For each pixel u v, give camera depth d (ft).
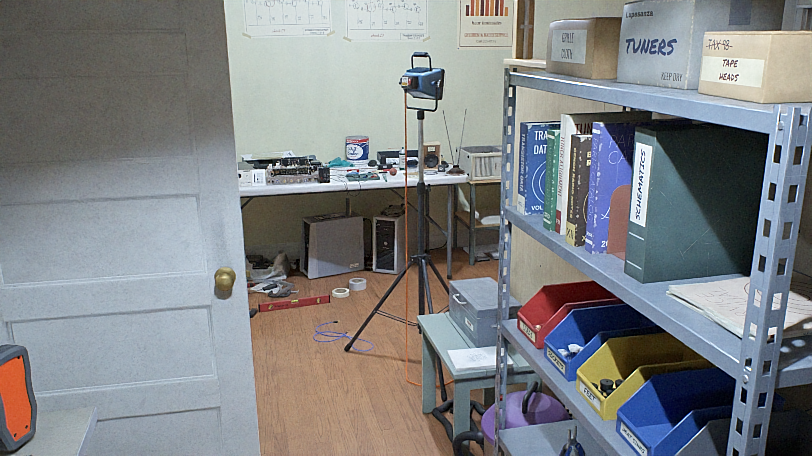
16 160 6.347
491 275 15.952
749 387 3.200
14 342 6.787
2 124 6.243
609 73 4.944
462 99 17.071
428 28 16.413
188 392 7.246
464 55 16.787
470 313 9.035
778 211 2.945
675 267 4.317
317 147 16.560
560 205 5.291
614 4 17.322
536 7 16.881
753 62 3.300
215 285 6.817
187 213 6.782
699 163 4.158
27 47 6.081
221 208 6.795
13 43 6.051
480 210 17.522
